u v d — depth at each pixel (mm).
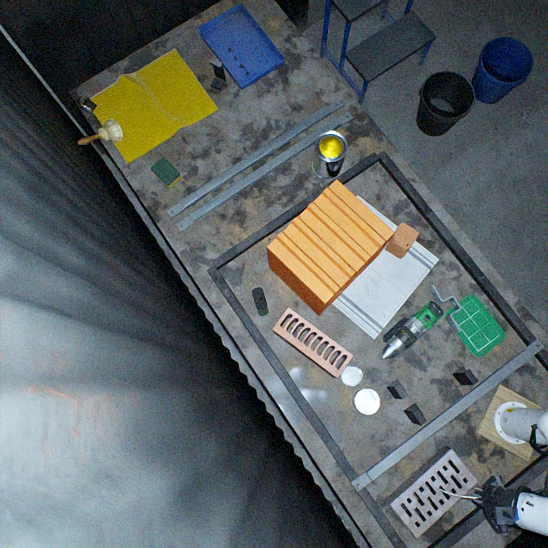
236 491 590
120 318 629
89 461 317
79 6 1711
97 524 244
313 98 1718
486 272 1575
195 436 591
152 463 391
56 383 323
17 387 268
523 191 2465
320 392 1497
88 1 1731
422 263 1583
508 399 1475
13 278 380
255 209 1629
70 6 1701
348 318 1546
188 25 1789
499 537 1405
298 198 1637
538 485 1434
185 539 372
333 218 1361
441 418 1431
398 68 2626
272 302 1560
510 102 2575
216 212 1628
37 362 333
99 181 1543
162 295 1182
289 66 1747
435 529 1411
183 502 419
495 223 2429
